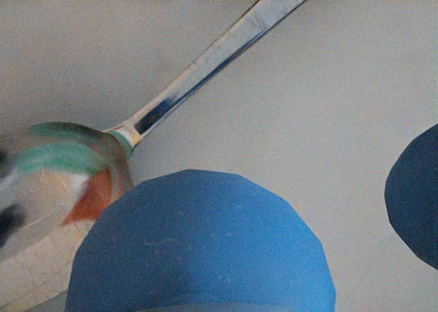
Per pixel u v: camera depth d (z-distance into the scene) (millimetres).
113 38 222
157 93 224
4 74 223
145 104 211
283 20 213
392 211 164
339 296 230
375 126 225
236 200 90
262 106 225
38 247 225
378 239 229
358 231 228
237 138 225
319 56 223
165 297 86
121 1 221
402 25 222
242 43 211
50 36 222
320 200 227
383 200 227
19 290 223
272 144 226
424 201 159
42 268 224
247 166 226
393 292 230
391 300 231
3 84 224
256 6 211
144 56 223
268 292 87
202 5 222
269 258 88
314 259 91
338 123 225
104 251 89
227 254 87
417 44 223
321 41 223
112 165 219
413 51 223
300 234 91
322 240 229
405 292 230
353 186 227
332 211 228
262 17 212
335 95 224
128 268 88
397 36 223
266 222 90
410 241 164
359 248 229
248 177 227
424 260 166
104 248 90
